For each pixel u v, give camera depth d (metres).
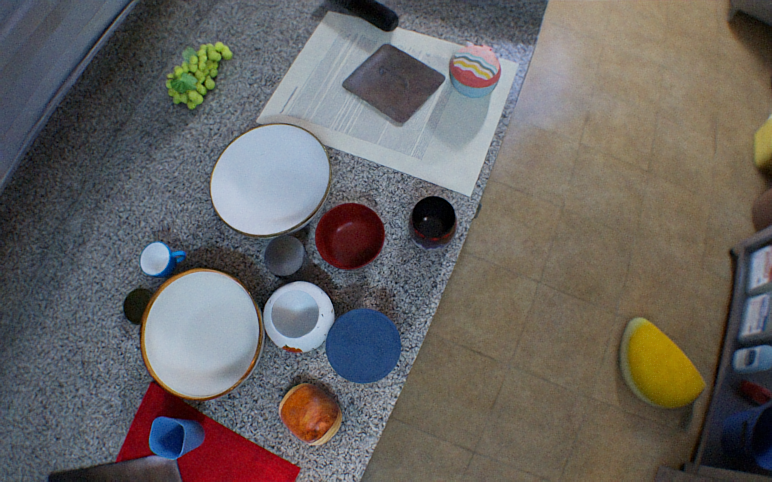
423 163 0.871
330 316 0.713
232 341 0.778
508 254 1.676
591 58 1.956
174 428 0.711
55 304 0.840
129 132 0.967
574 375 1.504
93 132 0.887
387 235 0.829
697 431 1.376
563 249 1.663
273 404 0.744
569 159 1.786
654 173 1.734
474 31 0.978
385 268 0.809
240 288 0.762
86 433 0.745
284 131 0.847
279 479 0.699
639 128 1.811
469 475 1.425
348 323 0.698
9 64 0.443
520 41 0.960
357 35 0.998
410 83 0.932
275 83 0.970
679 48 1.953
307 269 0.775
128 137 0.962
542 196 1.742
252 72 0.988
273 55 1.000
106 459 0.726
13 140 0.505
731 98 1.833
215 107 0.964
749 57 1.914
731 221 1.630
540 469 1.407
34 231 0.821
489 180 1.783
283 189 0.867
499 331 1.584
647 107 1.845
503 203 1.746
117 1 0.574
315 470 0.702
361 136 0.903
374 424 0.721
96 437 0.741
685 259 1.600
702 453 1.246
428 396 1.531
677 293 1.559
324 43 0.998
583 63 1.949
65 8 0.485
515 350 1.556
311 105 0.940
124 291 0.836
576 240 1.670
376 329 0.692
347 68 0.966
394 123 0.907
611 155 1.778
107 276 0.850
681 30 1.994
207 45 0.983
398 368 0.749
